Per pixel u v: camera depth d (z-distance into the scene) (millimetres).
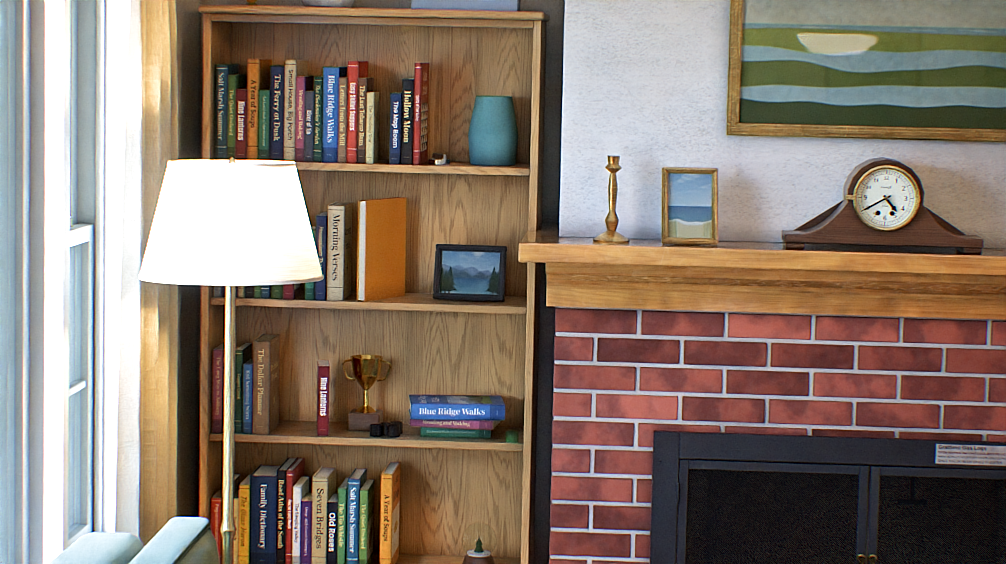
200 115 5933
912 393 5381
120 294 4892
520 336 5888
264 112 5646
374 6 5876
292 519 5744
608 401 5432
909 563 5404
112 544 4299
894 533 5807
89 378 5129
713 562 5845
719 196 5396
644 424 5431
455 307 5645
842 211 5218
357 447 5945
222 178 4624
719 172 5391
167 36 5080
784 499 5817
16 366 4652
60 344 4687
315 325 5921
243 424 5722
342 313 5913
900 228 5213
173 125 5228
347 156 5644
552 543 5474
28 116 4633
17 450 4669
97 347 5151
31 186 4659
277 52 5858
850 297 5342
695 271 5277
